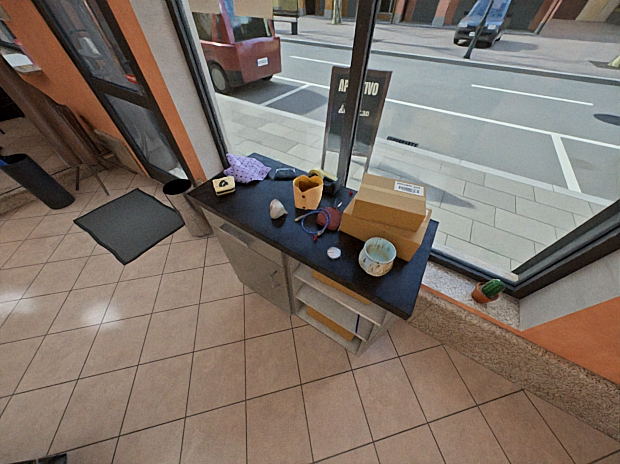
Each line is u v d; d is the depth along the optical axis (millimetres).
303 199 737
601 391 887
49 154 2405
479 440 1024
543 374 1007
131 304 1428
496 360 1130
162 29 1049
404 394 1136
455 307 1038
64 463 943
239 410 1080
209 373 1181
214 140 1537
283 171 920
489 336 1038
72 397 1101
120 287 1507
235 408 1085
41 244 1742
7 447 978
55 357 1217
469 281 1095
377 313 810
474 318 1004
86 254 1686
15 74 1551
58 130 1811
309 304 1072
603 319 711
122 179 2350
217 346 1272
